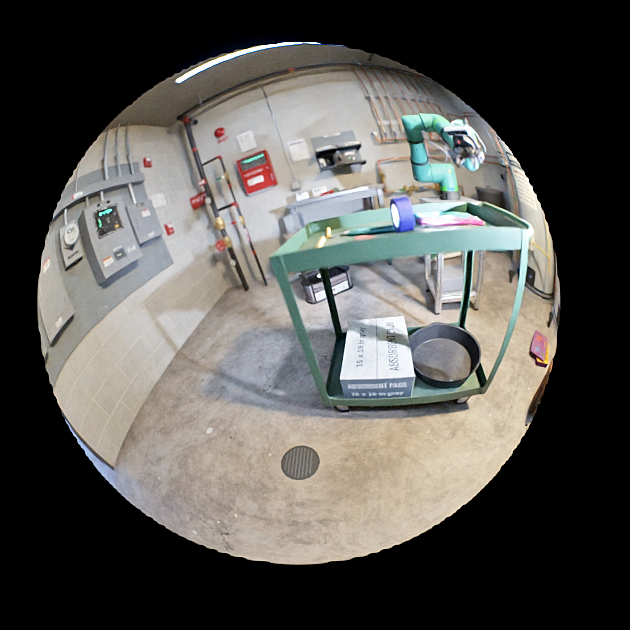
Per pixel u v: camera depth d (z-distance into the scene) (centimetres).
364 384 78.7
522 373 61.5
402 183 214.4
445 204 68.8
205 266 270.1
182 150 210.6
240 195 245.1
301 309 197.9
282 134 199.6
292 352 148.8
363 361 84.9
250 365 148.6
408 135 78.1
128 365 131.6
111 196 119.1
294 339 161.4
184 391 139.6
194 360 173.0
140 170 153.3
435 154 183.0
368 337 96.5
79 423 57.0
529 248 84.8
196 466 82.3
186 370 162.8
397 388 75.4
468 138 32.1
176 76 57.1
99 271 104.6
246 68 107.6
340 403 85.5
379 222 81.7
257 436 96.1
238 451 89.4
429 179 101.2
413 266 207.3
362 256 48.7
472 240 37.3
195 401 128.2
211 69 81.9
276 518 53.8
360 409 94.9
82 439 48.2
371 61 93.3
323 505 56.9
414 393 78.3
